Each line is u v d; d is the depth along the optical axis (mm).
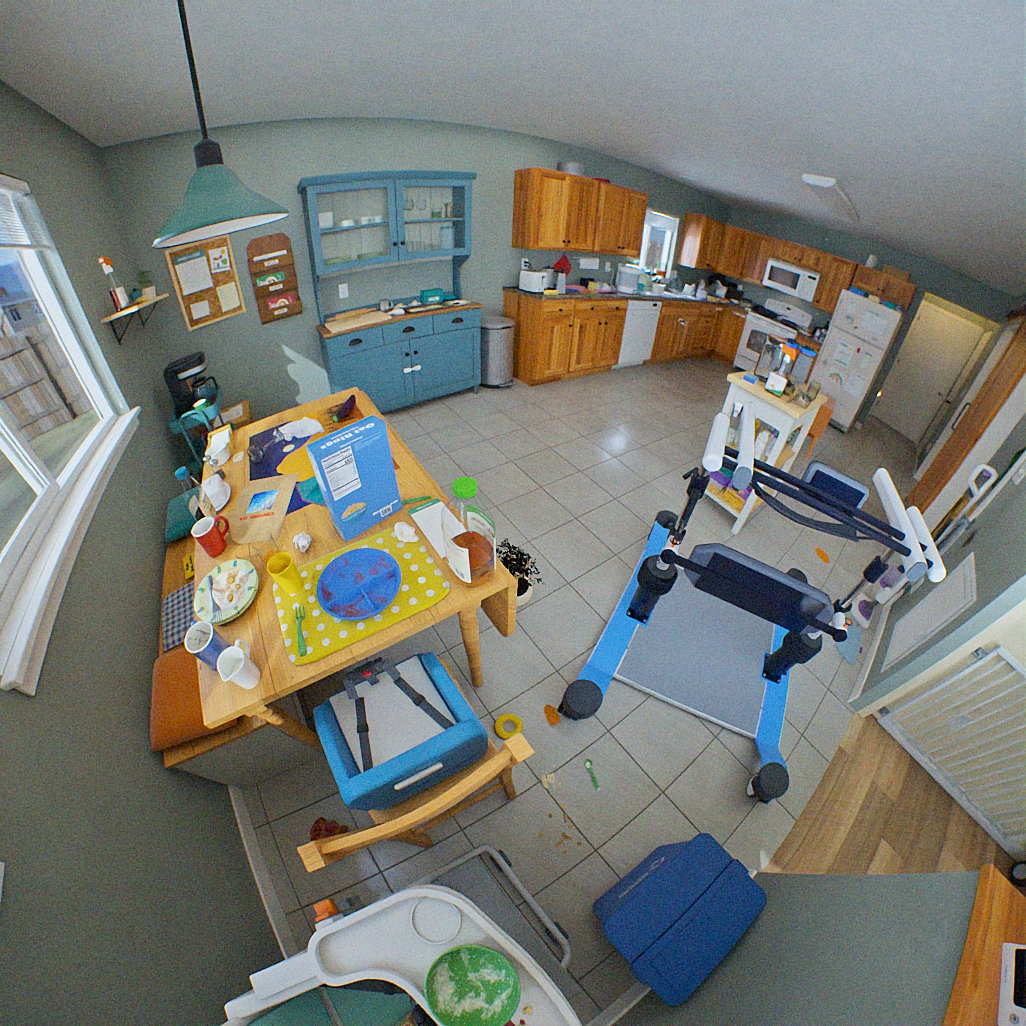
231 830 765
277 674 656
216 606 718
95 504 768
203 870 544
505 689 1418
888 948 256
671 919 590
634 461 2618
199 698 739
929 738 959
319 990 323
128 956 233
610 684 1445
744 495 2004
